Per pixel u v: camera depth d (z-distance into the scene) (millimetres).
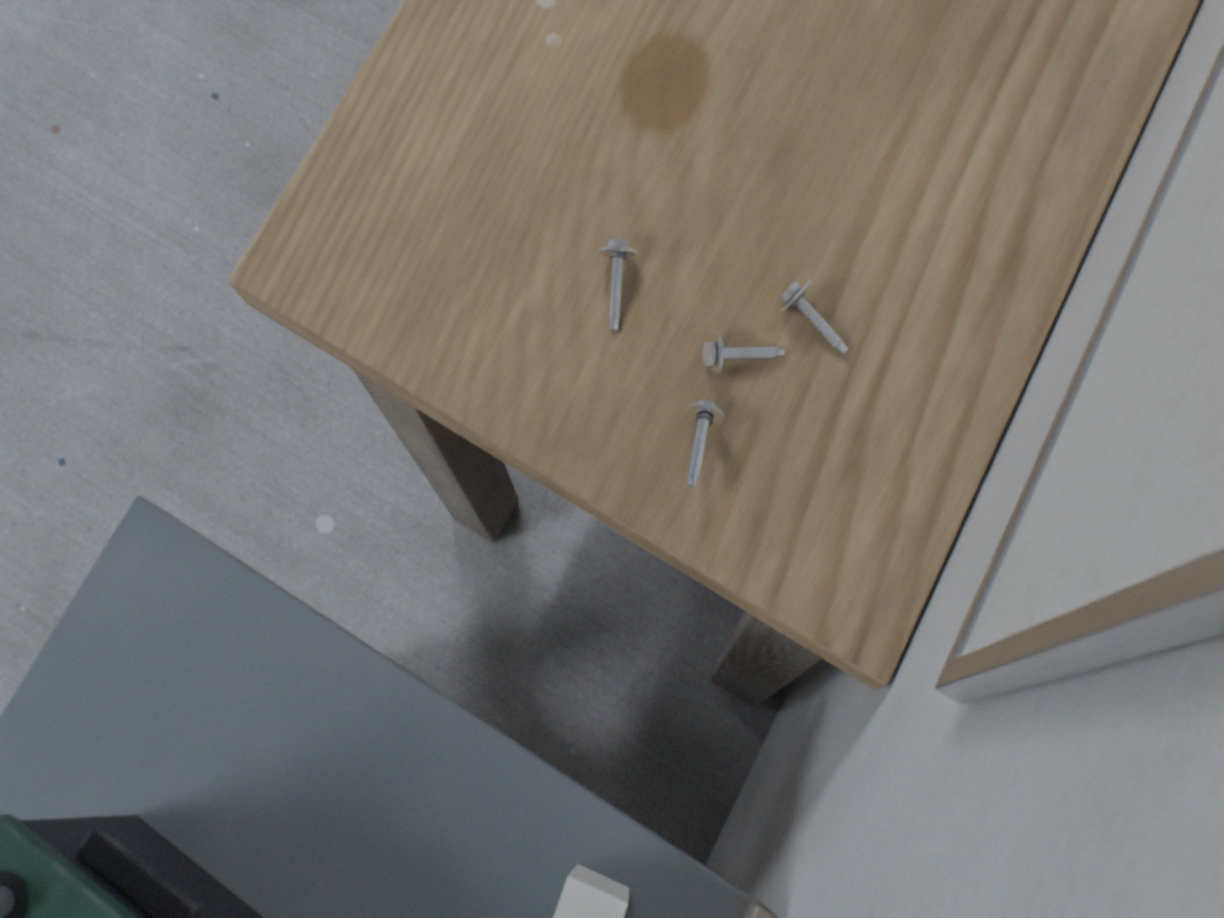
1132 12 957
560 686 1690
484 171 936
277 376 1813
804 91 947
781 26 961
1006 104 940
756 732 1669
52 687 906
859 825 712
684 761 1661
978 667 513
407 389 894
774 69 952
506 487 1642
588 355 897
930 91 944
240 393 1808
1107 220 904
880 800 687
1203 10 944
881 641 840
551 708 1683
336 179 938
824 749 1022
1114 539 418
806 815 939
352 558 1742
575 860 867
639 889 861
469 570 1734
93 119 1928
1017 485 742
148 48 1958
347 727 894
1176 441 402
